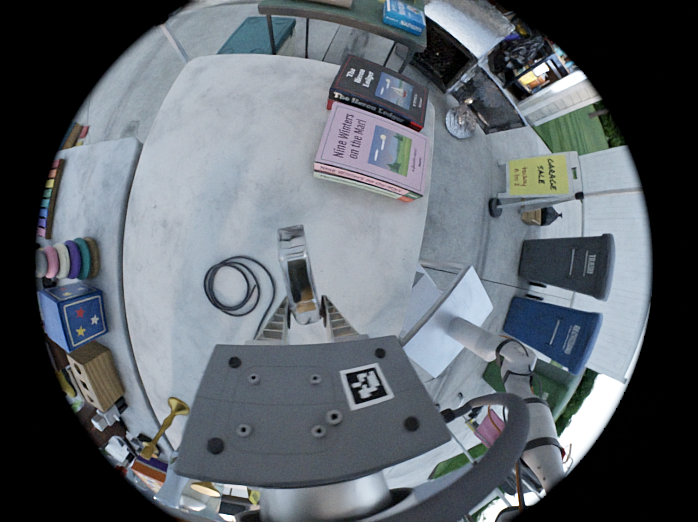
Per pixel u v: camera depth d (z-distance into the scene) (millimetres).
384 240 371
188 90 228
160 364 296
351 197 347
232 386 58
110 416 183
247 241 318
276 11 245
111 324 251
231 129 276
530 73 816
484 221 1324
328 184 334
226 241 309
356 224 355
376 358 83
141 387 290
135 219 251
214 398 51
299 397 60
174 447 318
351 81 255
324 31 815
